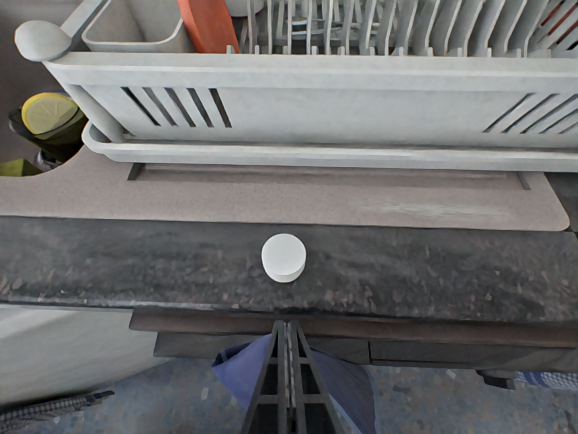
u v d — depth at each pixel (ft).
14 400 1.585
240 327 0.796
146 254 0.686
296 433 0.238
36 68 1.699
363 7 1.245
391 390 2.972
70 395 2.203
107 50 0.607
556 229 0.702
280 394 0.258
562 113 0.666
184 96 0.654
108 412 2.890
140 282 0.650
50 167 1.550
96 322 0.985
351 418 0.359
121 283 0.649
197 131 0.782
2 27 1.499
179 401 2.935
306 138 0.797
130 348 1.554
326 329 0.792
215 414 2.875
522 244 0.693
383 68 0.552
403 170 0.805
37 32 0.542
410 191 0.759
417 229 0.716
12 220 0.739
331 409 0.244
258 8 1.085
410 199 0.745
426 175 0.803
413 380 3.018
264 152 0.719
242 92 0.636
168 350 0.942
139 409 2.902
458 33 0.947
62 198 0.755
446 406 2.897
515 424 2.815
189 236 0.711
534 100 0.629
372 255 0.680
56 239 0.709
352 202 0.741
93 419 2.861
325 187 0.768
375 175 0.810
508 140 0.774
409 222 0.710
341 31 1.096
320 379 0.276
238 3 1.036
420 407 2.894
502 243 0.694
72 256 0.684
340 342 0.950
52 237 0.712
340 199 0.747
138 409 2.902
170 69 0.562
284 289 0.639
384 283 0.644
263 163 0.790
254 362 0.515
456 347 0.939
